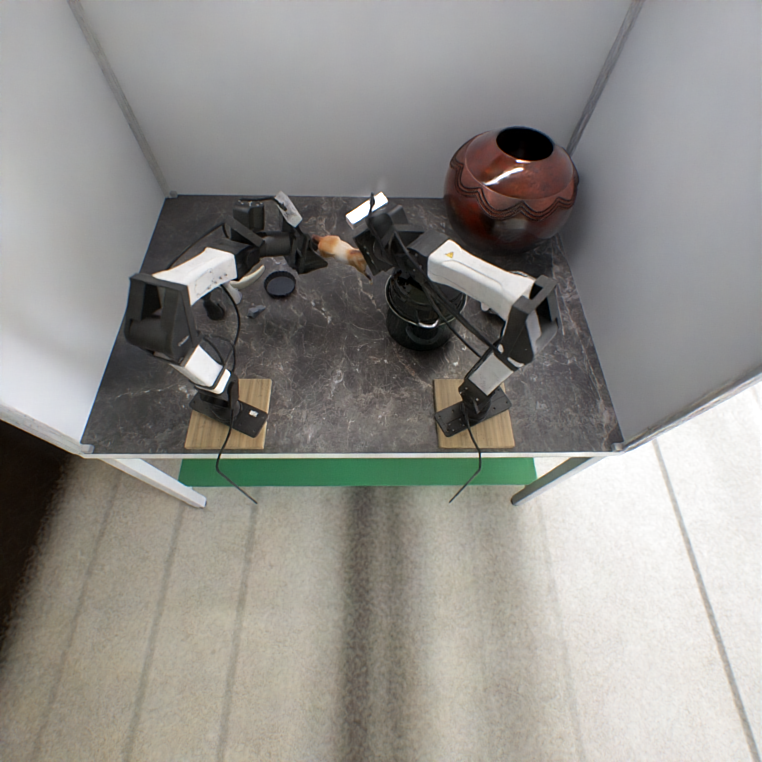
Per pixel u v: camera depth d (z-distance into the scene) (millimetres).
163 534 1629
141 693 1386
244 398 1051
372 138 1270
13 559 1569
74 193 979
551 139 1073
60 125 932
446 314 1013
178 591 1535
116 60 1072
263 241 861
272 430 1031
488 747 1343
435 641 1482
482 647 1477
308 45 1050
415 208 1437
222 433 1005
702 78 796
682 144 848
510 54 1073
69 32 956
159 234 1344
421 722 1370
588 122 1210
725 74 744
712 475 1806
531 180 1027
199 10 982
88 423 1026
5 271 791
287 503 1700
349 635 1484
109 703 1370
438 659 1456
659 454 1846
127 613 1496
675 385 869
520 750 1342
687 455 1847
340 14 994
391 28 1020
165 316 654
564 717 1386
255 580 1560
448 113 1206
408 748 1337
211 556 1596
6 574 1544
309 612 1515
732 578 1607
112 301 1131
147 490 1709
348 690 1406
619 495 1753
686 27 835
